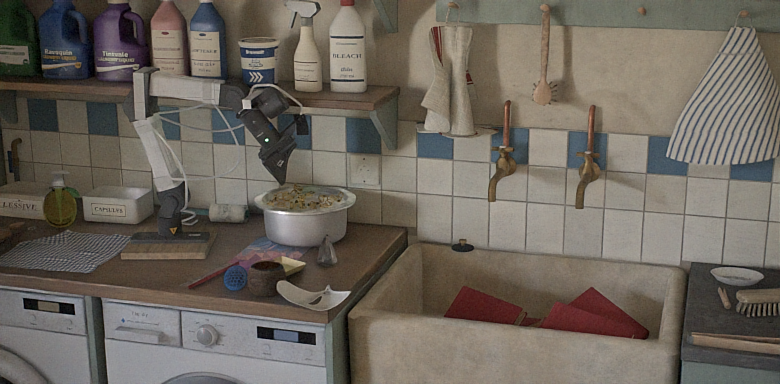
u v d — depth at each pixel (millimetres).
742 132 2540
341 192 2909
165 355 2654
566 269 2850
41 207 3066
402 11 2847
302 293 2492
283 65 2987
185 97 2708
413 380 2508
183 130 3122
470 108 2782
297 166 3046
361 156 2971
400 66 2889
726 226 2740
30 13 3029
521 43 2777
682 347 2277
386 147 2952
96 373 2706
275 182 3081
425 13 2830
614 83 2735
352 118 2958
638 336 2622
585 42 2729
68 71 2992
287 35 2960
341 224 2844
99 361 2708
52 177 3298
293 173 3055
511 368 2425
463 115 2771
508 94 2823
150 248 2773
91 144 3226
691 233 2770
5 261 2731
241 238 2908
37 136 3273
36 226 3015
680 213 2766
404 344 2487
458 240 2963
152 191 3106
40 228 2997
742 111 2538
